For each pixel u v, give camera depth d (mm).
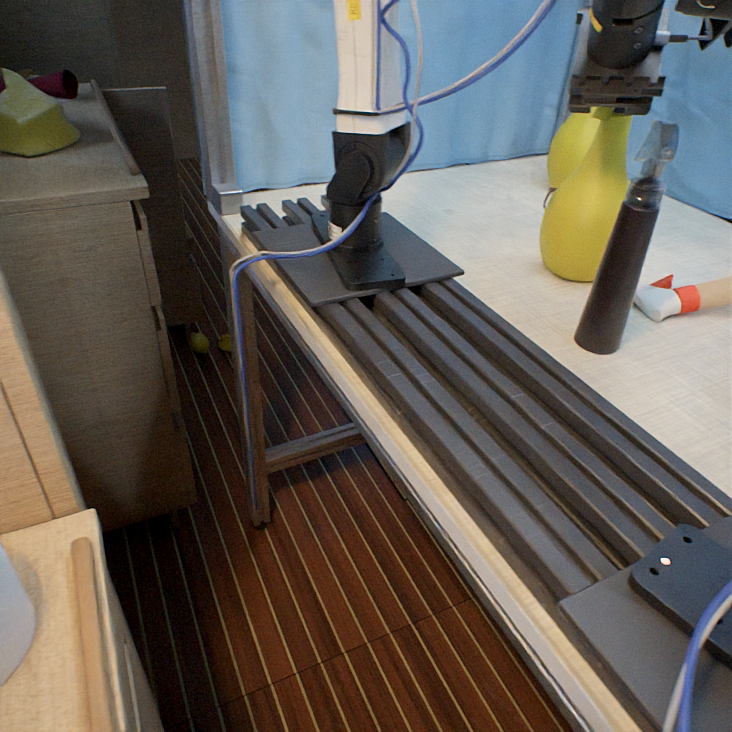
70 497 498
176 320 2011
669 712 292
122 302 1052
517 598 411
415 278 684
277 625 1236
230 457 1618
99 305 1037
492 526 439
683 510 434
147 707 676
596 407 522
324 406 1806
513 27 1069
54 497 491
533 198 1042
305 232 774
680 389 612
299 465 1604
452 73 1056
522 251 864
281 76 927
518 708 1123
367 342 585
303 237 761
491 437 524
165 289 1932
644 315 730
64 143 1081
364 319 619
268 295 826
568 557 400
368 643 1213
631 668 327
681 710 290
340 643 1210
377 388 567
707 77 971
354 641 1215
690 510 429
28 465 462
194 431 1694
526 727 1096
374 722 1092
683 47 999
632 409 582
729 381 627
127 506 1268
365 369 589
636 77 531
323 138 1018
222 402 1801
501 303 740
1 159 538
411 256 730
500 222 948
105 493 781
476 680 1162
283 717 1093
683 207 1037
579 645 376
